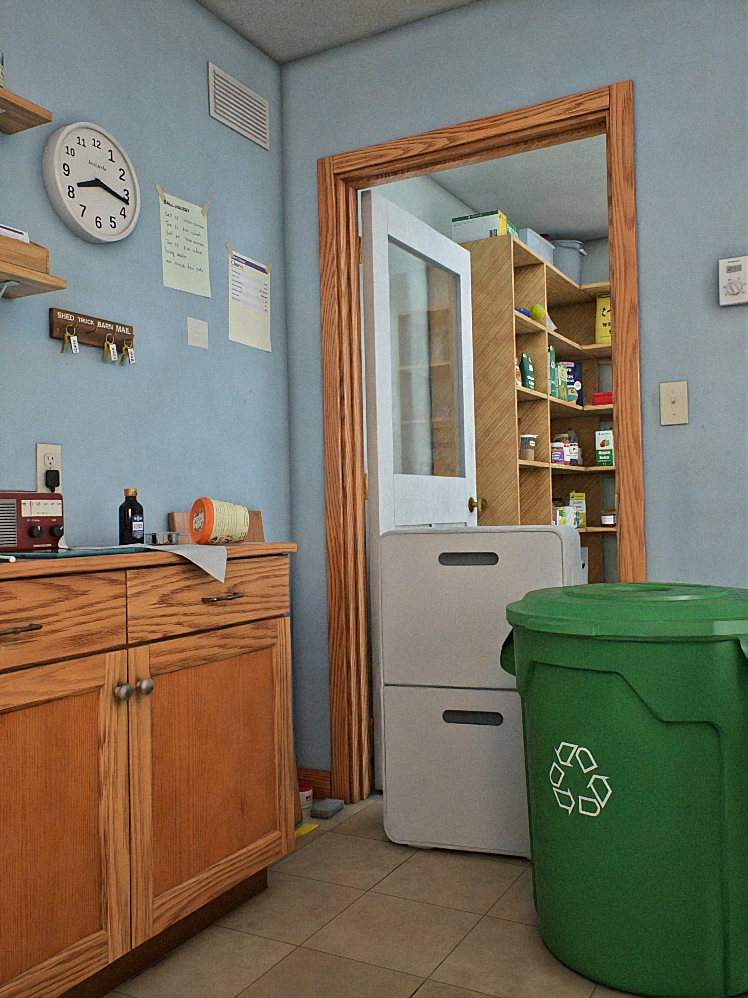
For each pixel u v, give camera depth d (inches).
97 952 63.95
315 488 114.81
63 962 61.29
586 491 196.68
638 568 94.59
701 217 92.40
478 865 91.71
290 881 88.89
